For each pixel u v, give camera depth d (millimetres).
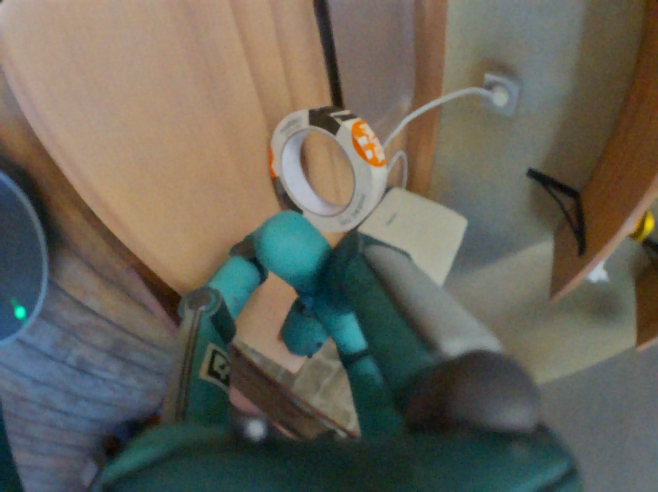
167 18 94
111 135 107
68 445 606
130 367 996
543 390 886
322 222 237
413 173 601
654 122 104
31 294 369
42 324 537
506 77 299
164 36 101
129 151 123
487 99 337
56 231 548
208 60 136
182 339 70
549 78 259
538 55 244
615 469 219
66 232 586
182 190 171
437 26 306
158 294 929
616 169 213
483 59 316
